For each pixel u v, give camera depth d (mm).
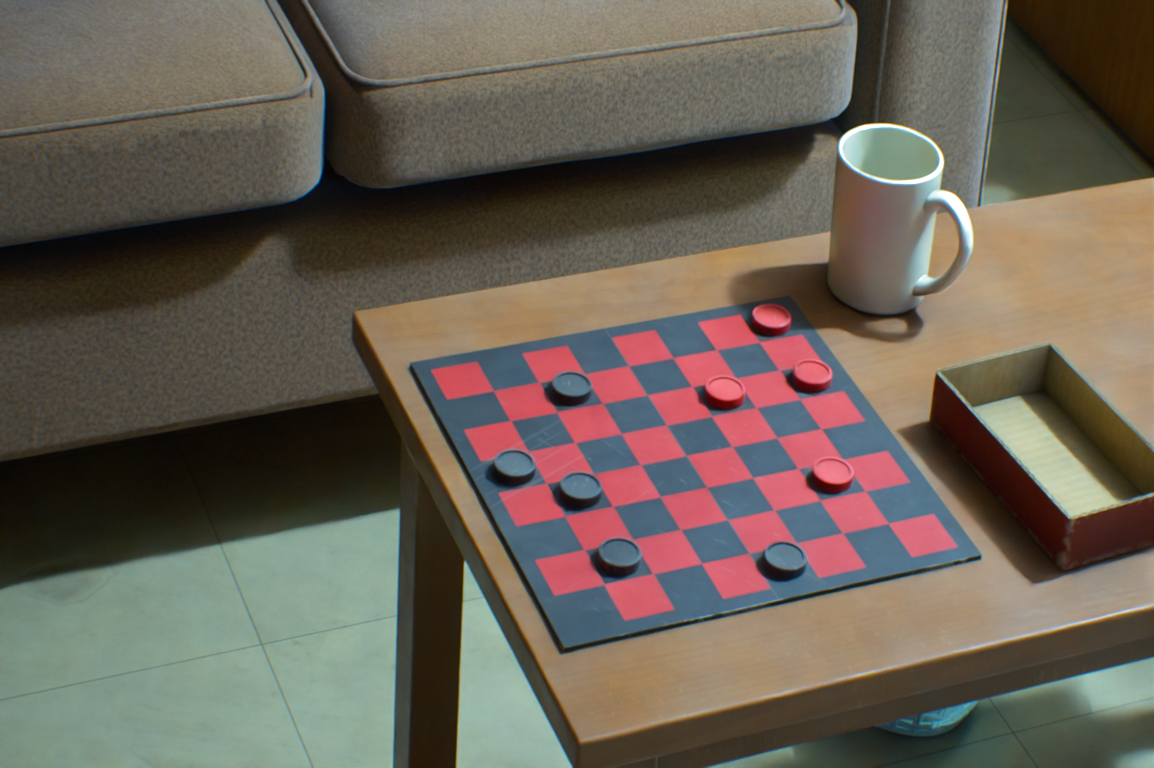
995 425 1958
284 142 2358
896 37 2594
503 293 2045
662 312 2043
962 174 2686
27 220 2289
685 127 2518
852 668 1739
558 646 1731
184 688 2433
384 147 2401
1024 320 2078
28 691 2412
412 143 2408
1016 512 1875
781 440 1921
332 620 2524
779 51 2526
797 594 1787
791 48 2530
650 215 2581
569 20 2478
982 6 2611
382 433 2759
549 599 1761
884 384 1994
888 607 1791
